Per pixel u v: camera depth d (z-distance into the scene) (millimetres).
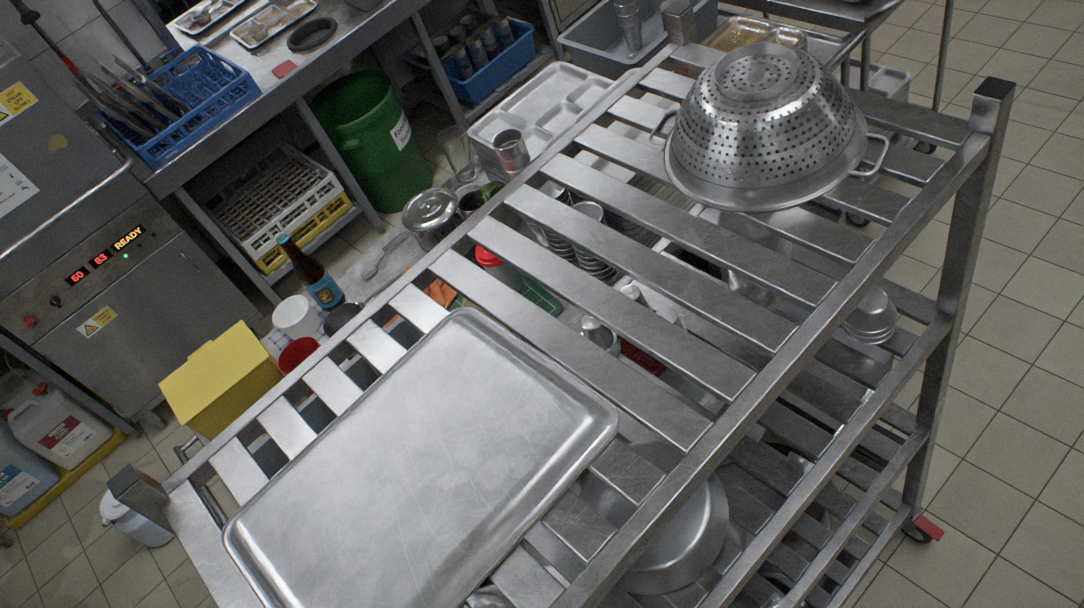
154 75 3058
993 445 2175
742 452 1277
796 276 966
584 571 804
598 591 797
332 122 3523
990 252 2576
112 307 2767
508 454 891
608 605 1181
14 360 3344
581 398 918
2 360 3311
